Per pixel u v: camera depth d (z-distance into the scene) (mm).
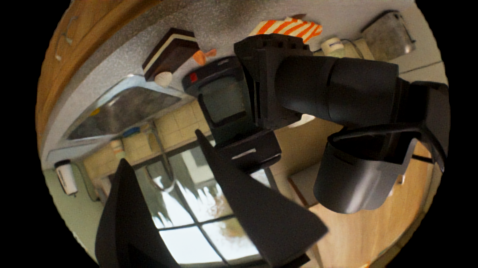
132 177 79
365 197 94
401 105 76
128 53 226
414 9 246
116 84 292
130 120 709
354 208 97
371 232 460
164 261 59
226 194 55
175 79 449
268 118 158
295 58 139
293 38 157
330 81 104
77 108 262
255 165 446
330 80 109
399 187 456
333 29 496
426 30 241
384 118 74
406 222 445
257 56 155
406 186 453
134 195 72
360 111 88
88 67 200
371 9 352
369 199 96
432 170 739
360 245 462
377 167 85
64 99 204
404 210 450
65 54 250
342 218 468
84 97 249
